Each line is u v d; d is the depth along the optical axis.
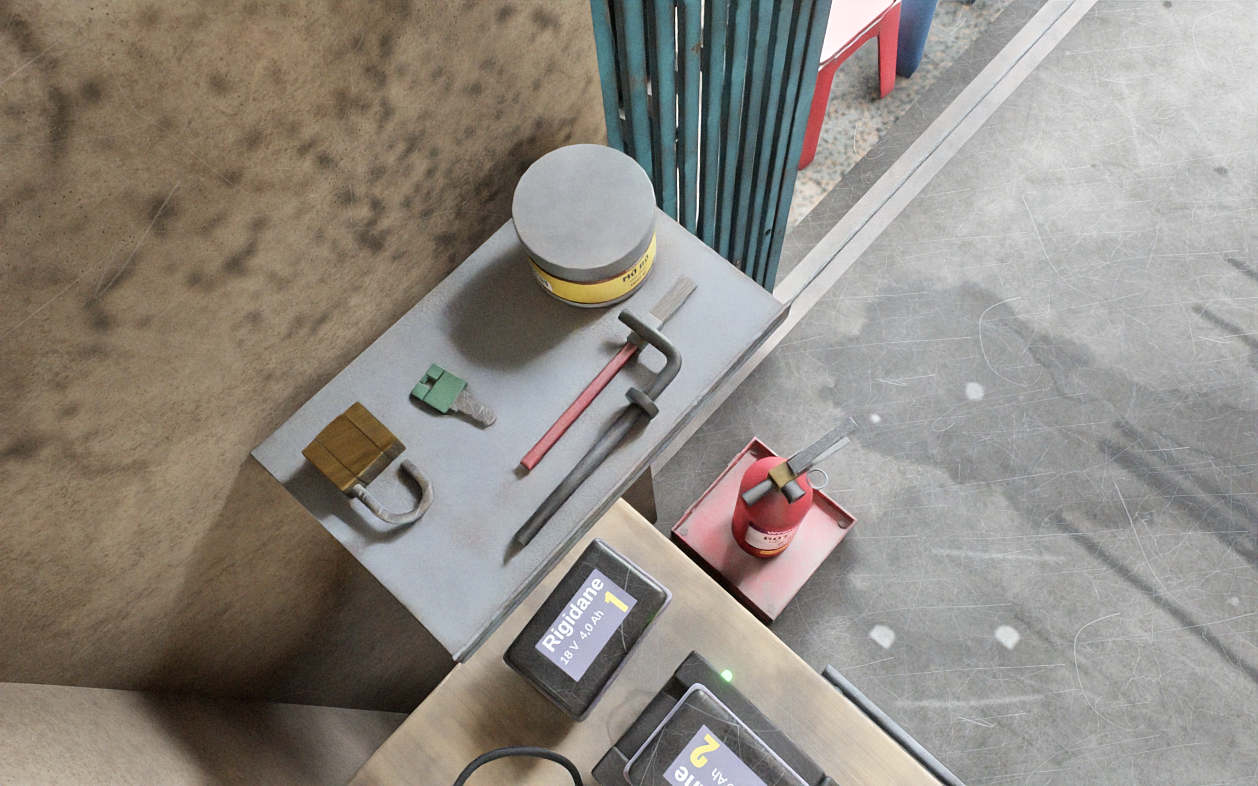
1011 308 1.723
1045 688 1.479
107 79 0.301
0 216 0.304
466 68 0.431
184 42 0.313
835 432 1.218
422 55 0.403
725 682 0.629
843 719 0.673
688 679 0.630
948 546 1.565
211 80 0.330
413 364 0.513
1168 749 1.442
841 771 0.660
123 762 0.489
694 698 0.581
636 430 0.495
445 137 0.451
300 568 0.636
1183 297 1.720
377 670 0.917
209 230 0.374
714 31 0.769
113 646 0.520
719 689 0.627
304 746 0.730
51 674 0.493
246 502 0.528
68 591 0.457
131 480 0.438
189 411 0.437
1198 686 1.474
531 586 0.467
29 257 0.321
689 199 0.963
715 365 0.507
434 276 0.523
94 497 0.426
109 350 0.375
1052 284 1.738
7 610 0.433
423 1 0.384
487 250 0.538
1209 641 1.498
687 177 0.921
